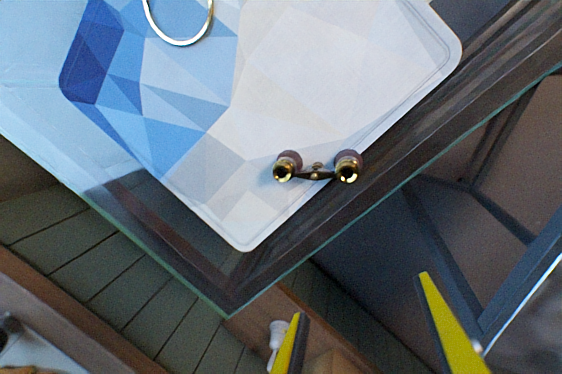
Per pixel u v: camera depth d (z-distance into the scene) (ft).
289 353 0.261
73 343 1.819
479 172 3.360
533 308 1.038
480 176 3.346
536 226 3.839
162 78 0.960
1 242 1.921
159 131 1.038
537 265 1.025
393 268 4.544
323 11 0.787
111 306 2.092
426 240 2.000
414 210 2.419
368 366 2.423
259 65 0.877
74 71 1.022
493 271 4.203
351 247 4.566
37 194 2.275
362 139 0.893
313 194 0.999
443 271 1.645
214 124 0.981
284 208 1.044
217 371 2.304
